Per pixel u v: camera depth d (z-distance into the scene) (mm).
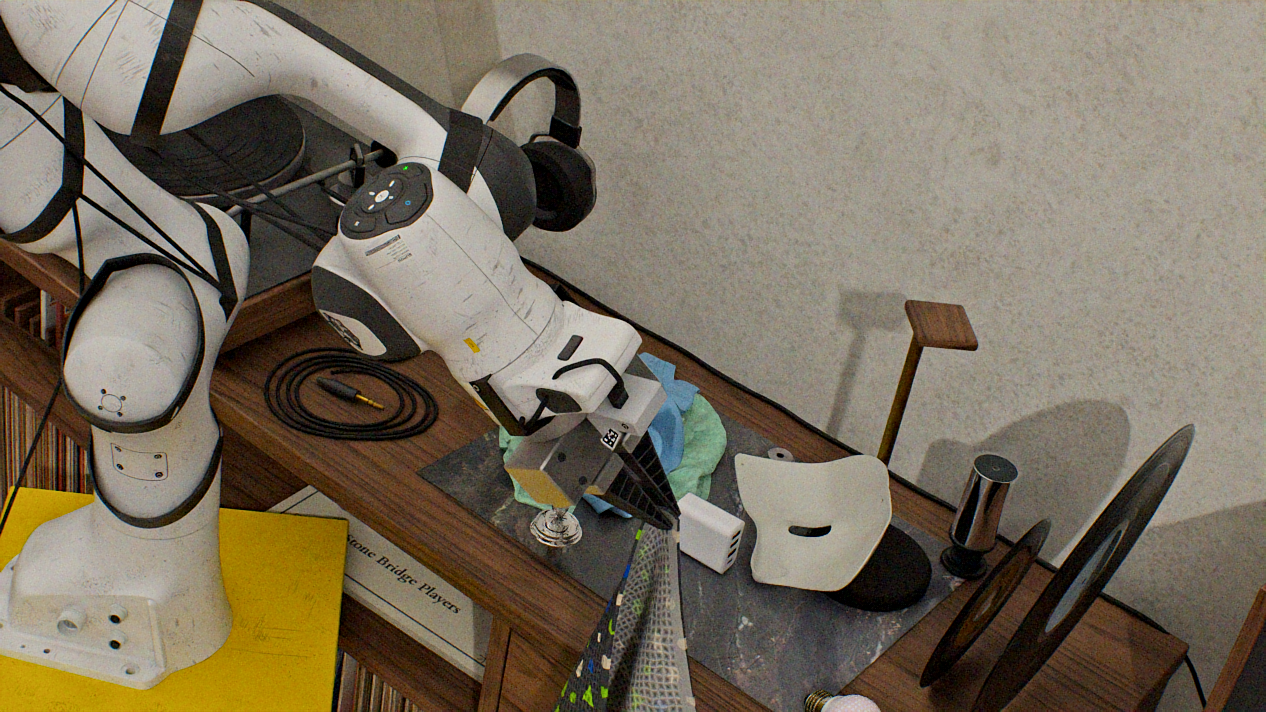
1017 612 1649
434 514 1627
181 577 1584
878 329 1822
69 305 1826
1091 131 1601
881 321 1817
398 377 1784
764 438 1806
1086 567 1409
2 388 2083
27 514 1756
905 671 1558
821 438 1825
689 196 1914
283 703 1612
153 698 1588
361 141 2029
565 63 1957
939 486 1842
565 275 2066
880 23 1698
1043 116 1626
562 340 1213
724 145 1863
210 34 1229
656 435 1708
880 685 1539
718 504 1707
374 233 1160
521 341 1202
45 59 1215
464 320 1184
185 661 1622
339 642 1742
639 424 1204
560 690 1552
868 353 1840
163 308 1410
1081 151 1614
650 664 1375
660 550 1358
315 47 1268
